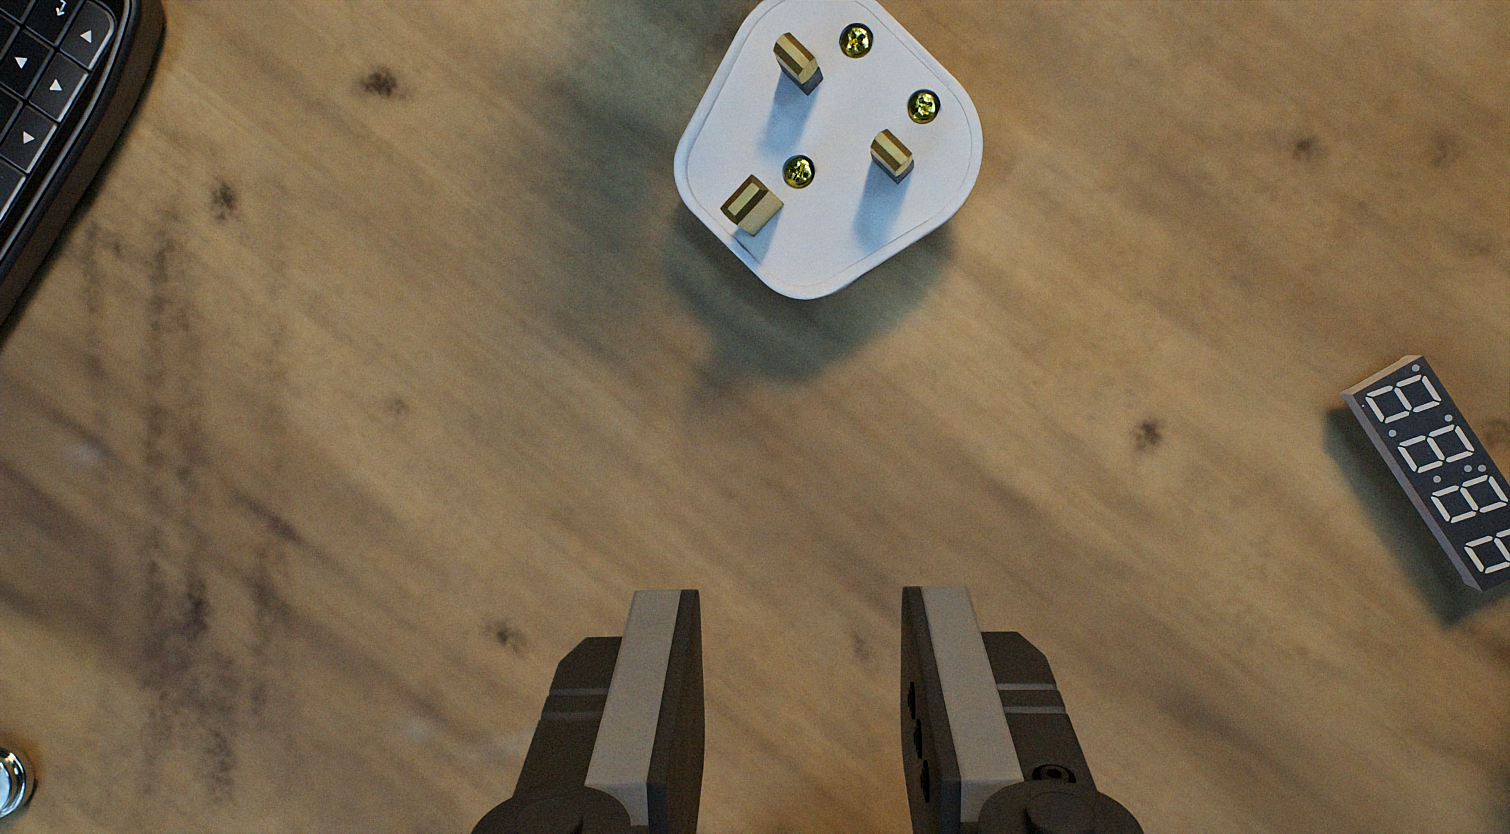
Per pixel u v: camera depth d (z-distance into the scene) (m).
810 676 0.249
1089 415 0.240
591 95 0.245
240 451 0.258
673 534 0.250
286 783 0.262
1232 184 0.234
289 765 0.262
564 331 0.249
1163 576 0.240
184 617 0.262
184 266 0.257
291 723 0.261
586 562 0.252
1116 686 0.243
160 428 0.259
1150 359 0.238
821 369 0.244
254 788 0.263
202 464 0.259
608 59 0.245
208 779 0.264
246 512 0.259
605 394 0.249
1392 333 0.233
